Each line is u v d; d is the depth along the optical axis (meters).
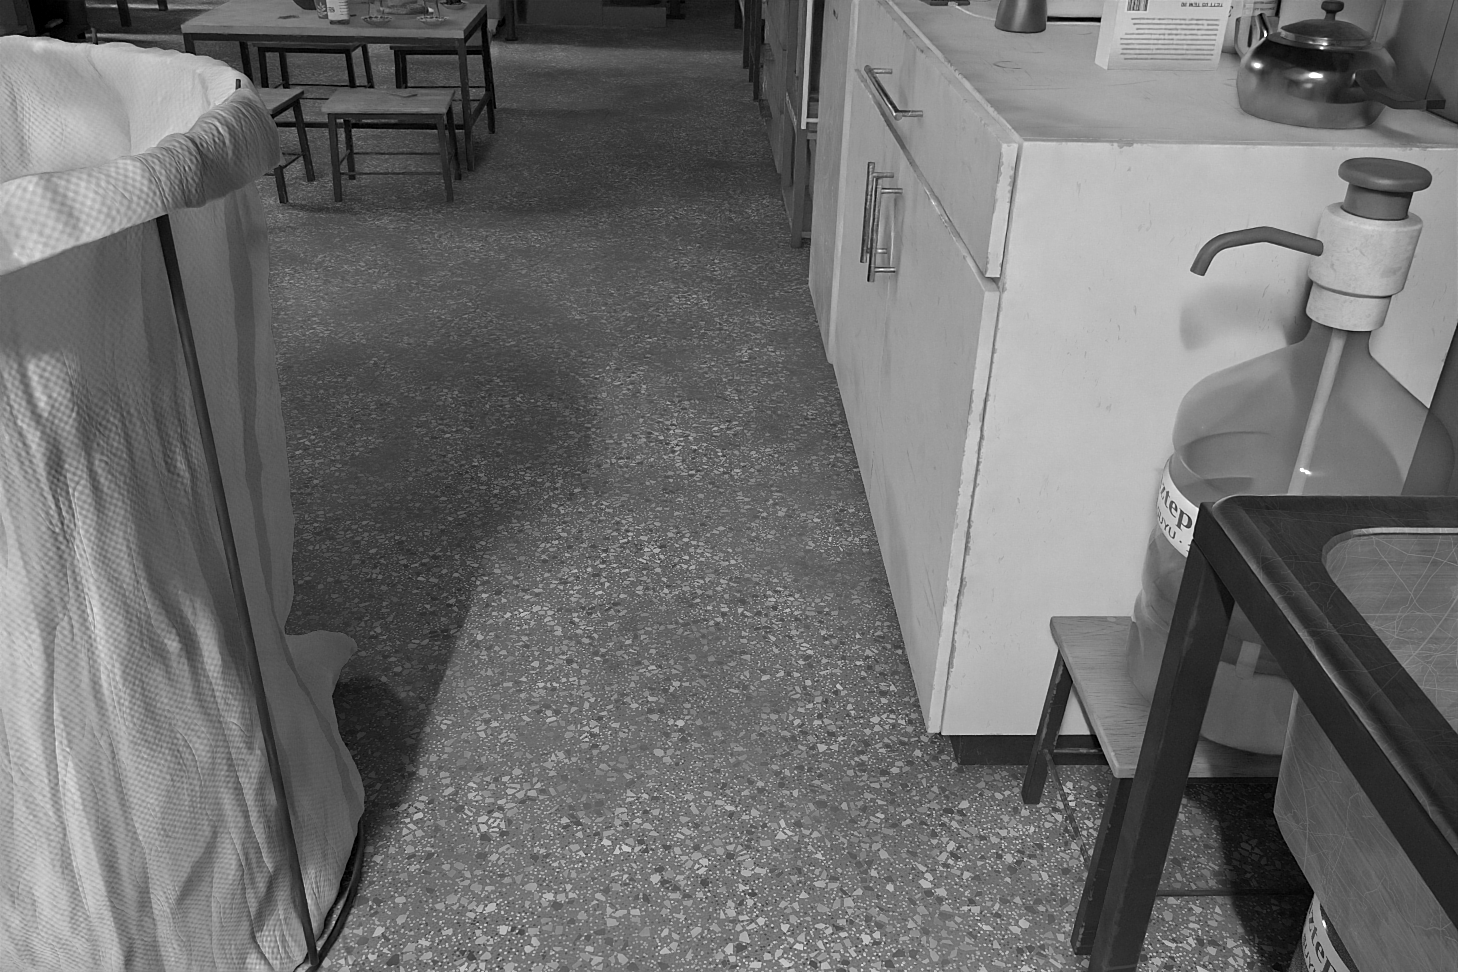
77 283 0.986
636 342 3.079
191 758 1.199
